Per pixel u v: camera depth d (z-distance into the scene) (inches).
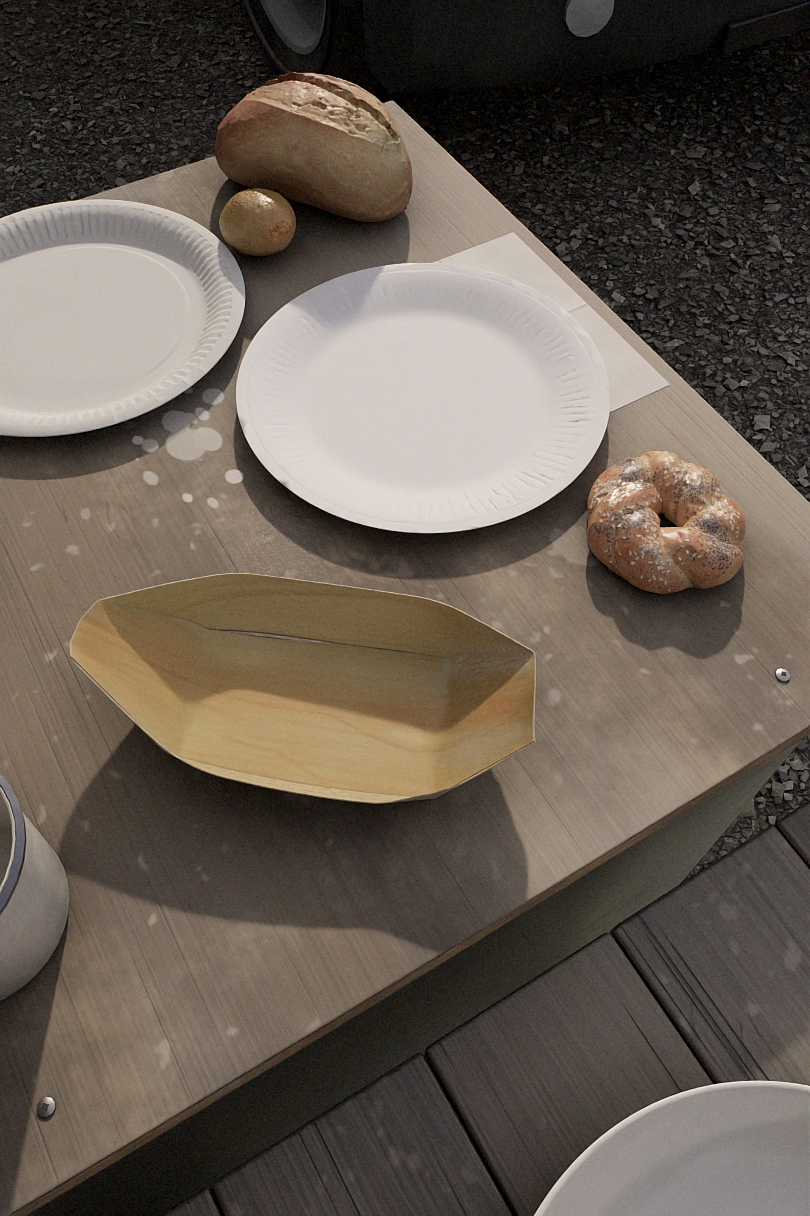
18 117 88.16
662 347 72.48
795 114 90.07
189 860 17.61
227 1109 21.83
